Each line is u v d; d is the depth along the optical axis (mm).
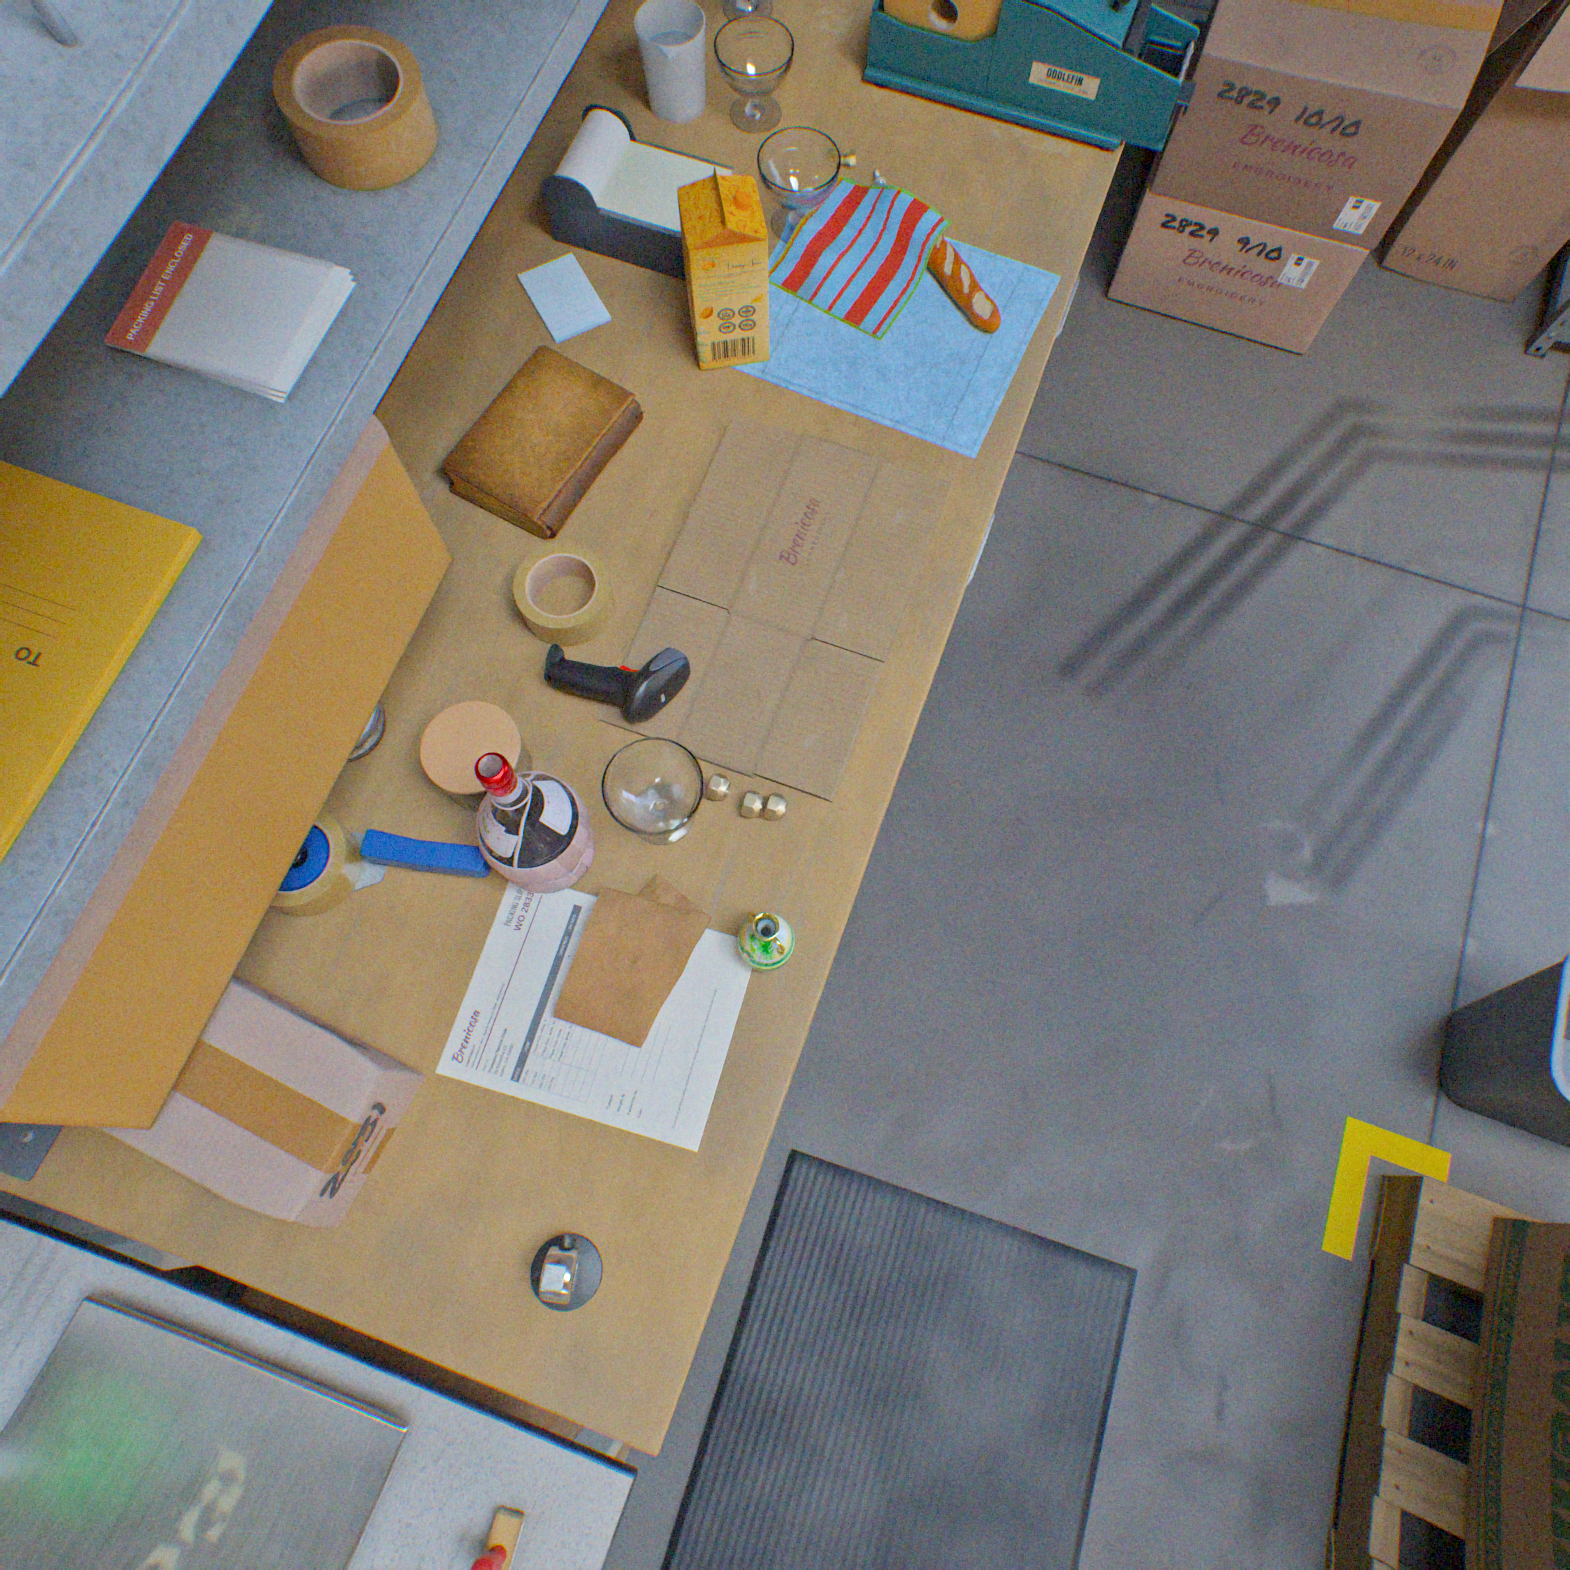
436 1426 1067
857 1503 1823
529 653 1325
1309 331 2496
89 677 754
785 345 1468
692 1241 1120
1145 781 2235
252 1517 997
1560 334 2506
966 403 1441
